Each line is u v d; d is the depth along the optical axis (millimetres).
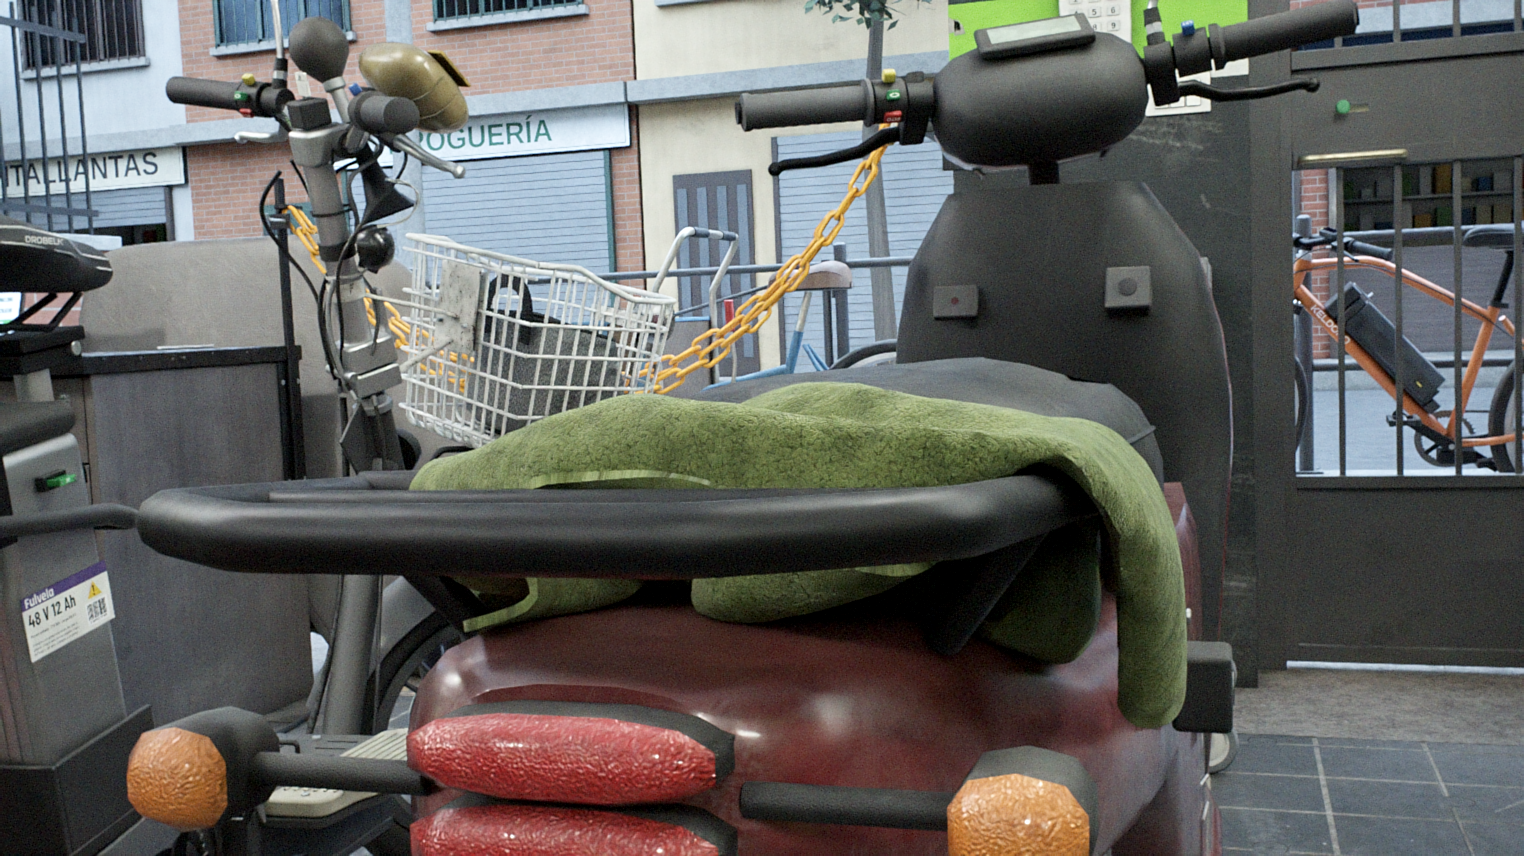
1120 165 2765
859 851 422
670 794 385
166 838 1230
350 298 1715
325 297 3121
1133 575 452
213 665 2739
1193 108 2710
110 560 2492
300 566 355
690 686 410
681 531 324
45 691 1131
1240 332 2726
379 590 1740
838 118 1430
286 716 2867
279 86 1721
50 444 1146
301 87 1641
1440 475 2796
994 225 1471
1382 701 2648
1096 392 733
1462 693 2678
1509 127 2717
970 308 1471
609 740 387
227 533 359
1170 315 1454
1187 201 2734
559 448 447
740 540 324
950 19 2838
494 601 548
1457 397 2780
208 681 2725
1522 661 2775
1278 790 2194
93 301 3307
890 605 557
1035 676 540
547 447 450
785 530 327
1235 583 2767
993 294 1482
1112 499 429
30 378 1202
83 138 6313
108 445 2492
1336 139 2809
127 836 1181
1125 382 1474
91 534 1187
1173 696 502
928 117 1453
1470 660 2803
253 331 3177
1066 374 1484
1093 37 1388
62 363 1225
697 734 391
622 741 386
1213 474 1512
